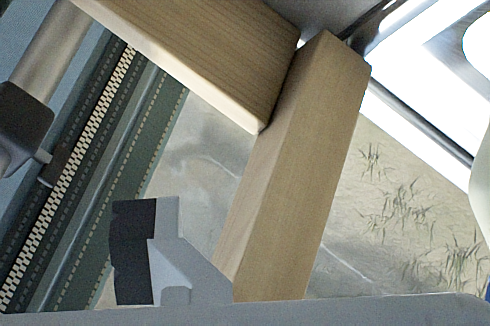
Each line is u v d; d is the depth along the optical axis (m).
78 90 0.718
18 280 0.635
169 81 0.771
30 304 0.639
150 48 0.665
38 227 0.656
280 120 0.680
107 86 0.729
